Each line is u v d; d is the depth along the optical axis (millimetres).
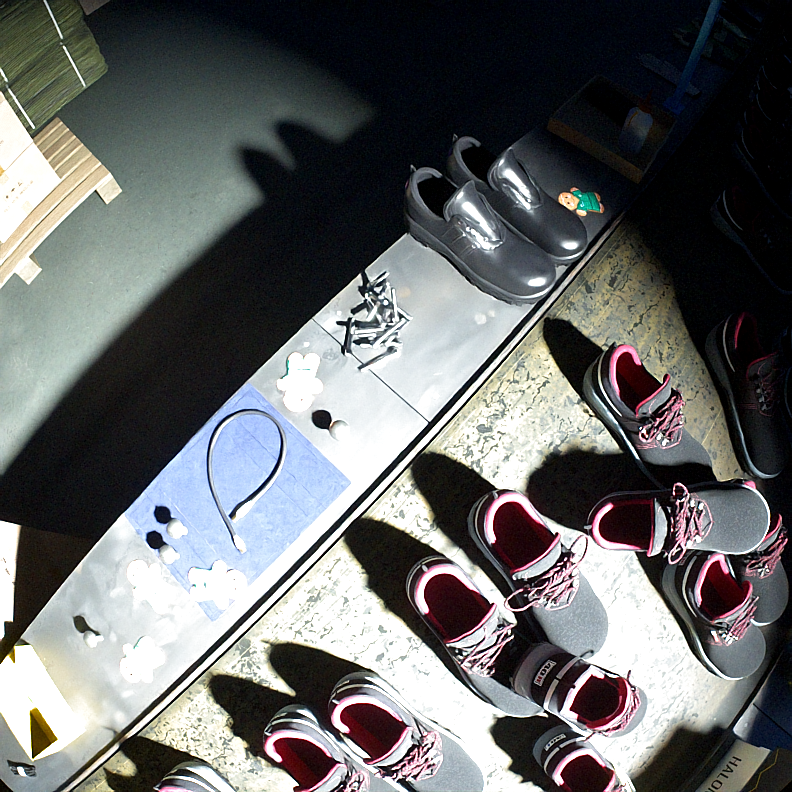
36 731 569
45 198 2051
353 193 1904
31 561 960
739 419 743
